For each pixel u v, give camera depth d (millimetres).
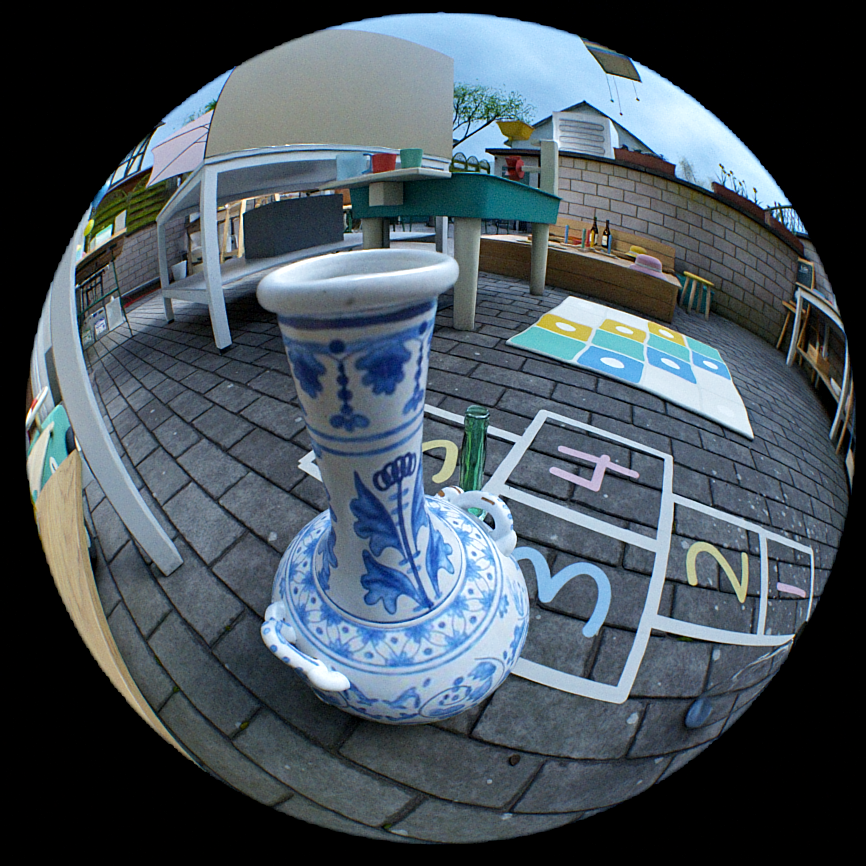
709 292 1568
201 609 311
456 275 102
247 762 144
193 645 263
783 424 694
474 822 113
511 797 148
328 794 139
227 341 953
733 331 1640
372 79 755
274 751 176
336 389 106
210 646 273
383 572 164
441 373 816
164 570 328
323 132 806
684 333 1293
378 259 131
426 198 833
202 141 2091
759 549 357
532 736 220
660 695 223
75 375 164
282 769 155
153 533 308
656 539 424
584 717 229
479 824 109
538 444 608
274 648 148
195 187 657
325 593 180
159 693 169
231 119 480
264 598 349
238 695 228
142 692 146
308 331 94
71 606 52
